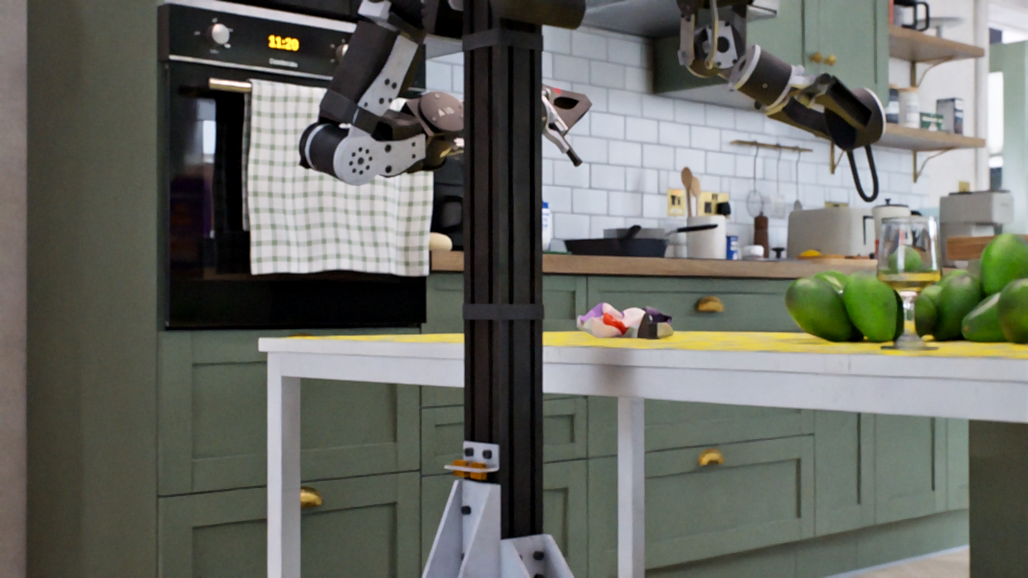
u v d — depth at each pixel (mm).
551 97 1837
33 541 2931
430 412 2962
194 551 2588
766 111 1723
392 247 2778
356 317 2803
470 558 1423
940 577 4094
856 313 1762
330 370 2044
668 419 3492
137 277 2605
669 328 2063
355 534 2837
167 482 2542
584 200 4130
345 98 1578
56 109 2859
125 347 2638
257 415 2682
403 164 1630
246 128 2593
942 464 4354
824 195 4956
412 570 2926
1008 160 6593
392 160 1617
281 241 2597
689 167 4455
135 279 2610
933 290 1914
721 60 1607
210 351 2605
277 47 2680
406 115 1649
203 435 2602
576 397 3288
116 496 2662
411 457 2926
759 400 1476
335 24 2827
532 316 1478
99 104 2720
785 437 3817
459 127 1663
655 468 3445
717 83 4154
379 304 2842
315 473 2762
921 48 5076
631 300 3402
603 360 1628
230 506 2631
